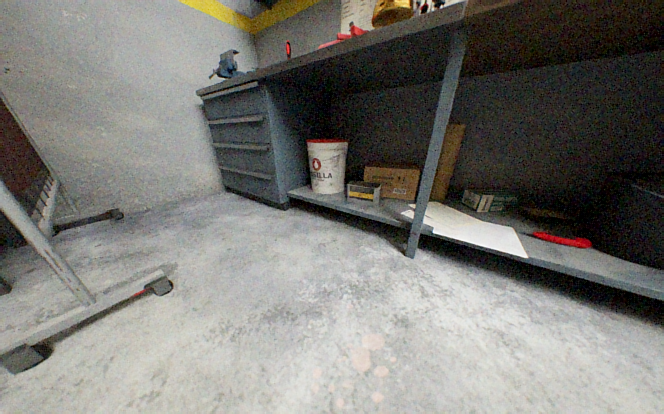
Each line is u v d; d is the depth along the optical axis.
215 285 0.711
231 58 1.203
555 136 0.889
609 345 0.502
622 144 0.788
